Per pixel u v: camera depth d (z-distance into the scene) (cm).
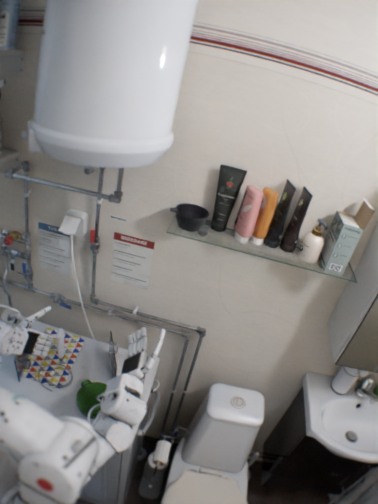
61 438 52.1
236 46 86.7
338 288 119.8
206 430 132.1
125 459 111.7
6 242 121.0
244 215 102.7
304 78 88.2
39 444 48.5
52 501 46.8
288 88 90.4
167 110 76.4
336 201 104.6
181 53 70.6
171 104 77.0
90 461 53.7
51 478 45.8
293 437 135.7
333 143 96.0
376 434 129.7
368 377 130.4
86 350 133.3
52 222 123.9
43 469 45.7
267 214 101.6
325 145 96.7
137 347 102.8
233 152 102.3
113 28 58.0
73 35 58.6
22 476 46.4
